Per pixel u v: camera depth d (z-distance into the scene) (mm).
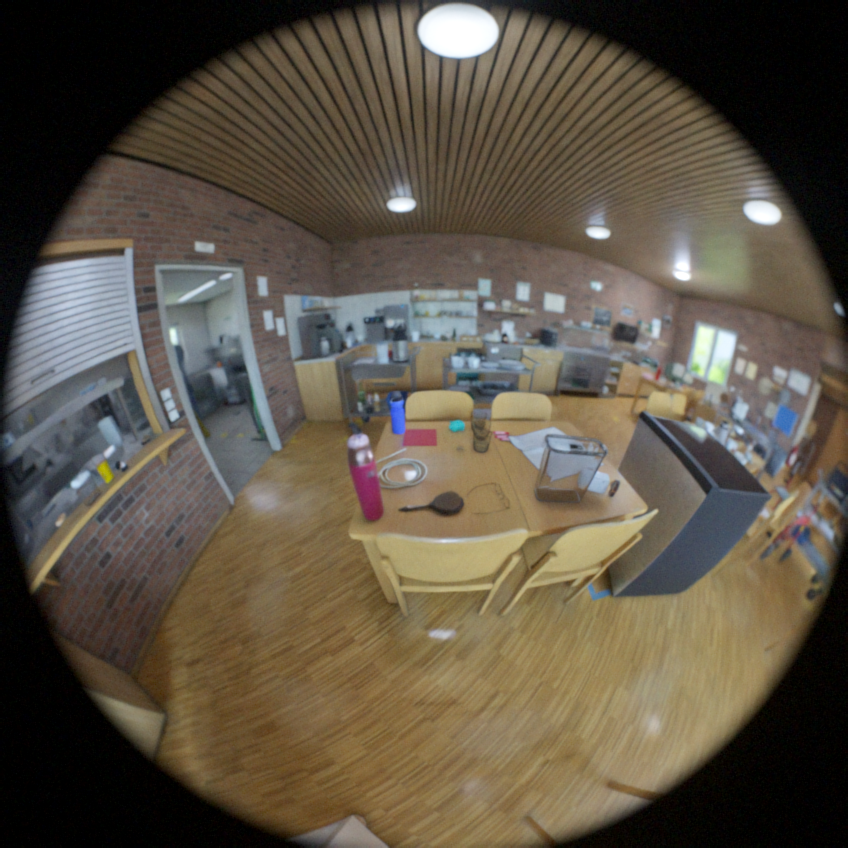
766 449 1273
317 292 3022
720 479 474
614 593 886
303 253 2384
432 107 514
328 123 538
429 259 3351
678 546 597
